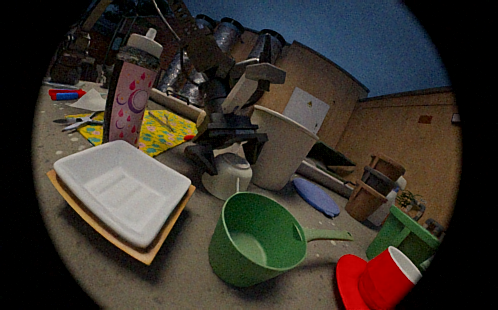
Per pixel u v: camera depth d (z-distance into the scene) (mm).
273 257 111
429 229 483
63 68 144
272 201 136
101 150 86
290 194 323
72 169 53
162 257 77
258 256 119
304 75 2905
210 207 167
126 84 104
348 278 96
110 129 114
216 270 83
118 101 107
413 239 88
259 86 138
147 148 203
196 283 70
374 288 59
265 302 71
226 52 2764
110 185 84
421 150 905
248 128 218
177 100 533
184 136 319
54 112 95
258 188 281
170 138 289
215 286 74
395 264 58
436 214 473
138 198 96
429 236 65
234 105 189
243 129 216
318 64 2769
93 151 76
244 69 195
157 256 75
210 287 72
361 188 341
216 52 181
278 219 131
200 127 205
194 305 53
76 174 56
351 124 2913
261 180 284
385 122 1749
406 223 110
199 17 2514
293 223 117
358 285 84
